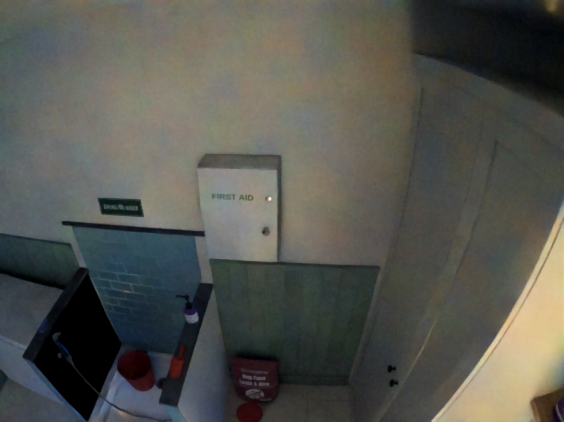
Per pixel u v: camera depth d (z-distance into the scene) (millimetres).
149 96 1283
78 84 1259
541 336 555
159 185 1495
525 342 564
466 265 760
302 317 1841
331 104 1256
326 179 1419
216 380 1821
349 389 2173
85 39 1151
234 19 1111
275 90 1245
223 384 2009
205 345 1605
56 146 1424
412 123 1225
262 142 1358
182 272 1743
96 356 1835
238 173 1280
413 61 1092
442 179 952
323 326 1871
